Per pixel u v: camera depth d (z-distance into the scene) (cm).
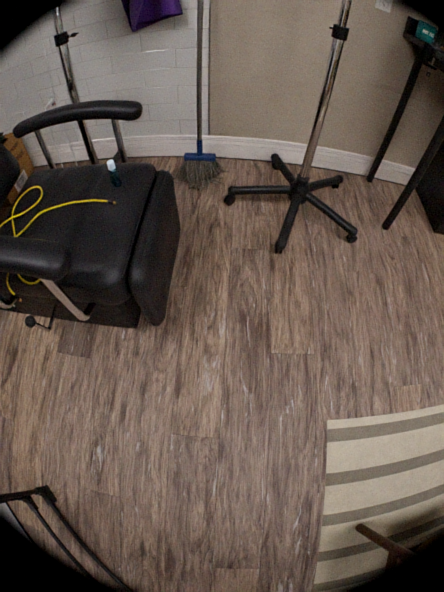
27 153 131.4
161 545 63.2
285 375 94.8
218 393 91.1
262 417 87.7
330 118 119.9
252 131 131.8
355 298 109.9
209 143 138.1
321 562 59.9
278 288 110.5
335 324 104.4
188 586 54.6
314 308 107.2
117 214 69.2
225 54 95.0
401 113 102.8
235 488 75.7
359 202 136.3
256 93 112.4
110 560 56.8
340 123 121.5
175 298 106.6
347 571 56.5
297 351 99.0
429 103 98.1
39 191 73.3
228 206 129.1
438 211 125.7
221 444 82.9
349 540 63.9
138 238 68.9
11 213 69.3
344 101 110.0
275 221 126.2
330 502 72.4
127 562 57.5
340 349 99.7
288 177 124.8
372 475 76.5
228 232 122.0
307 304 107.8
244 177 139.2
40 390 85.5
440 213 124.0
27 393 84.1
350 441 83.1
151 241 69.5
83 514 65.2
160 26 81.3
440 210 123.8
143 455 79.2
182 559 60.9
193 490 74.7
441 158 117.0
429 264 120.7
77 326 98.8
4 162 67.8
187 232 121.1
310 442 83.7
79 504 66.9
